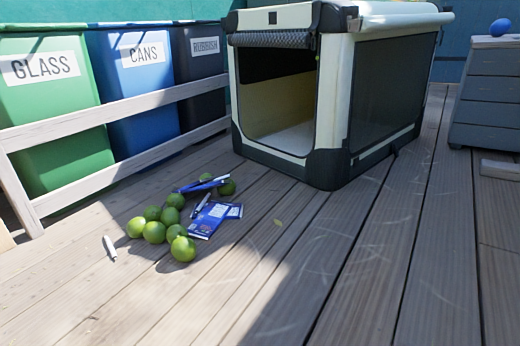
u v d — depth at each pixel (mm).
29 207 842
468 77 1171
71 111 928
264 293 660
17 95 800
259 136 1524
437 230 824
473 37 1337
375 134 1128
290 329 578
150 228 797
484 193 982
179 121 1467
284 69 1486
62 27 843
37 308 651
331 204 968
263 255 773
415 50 1146
